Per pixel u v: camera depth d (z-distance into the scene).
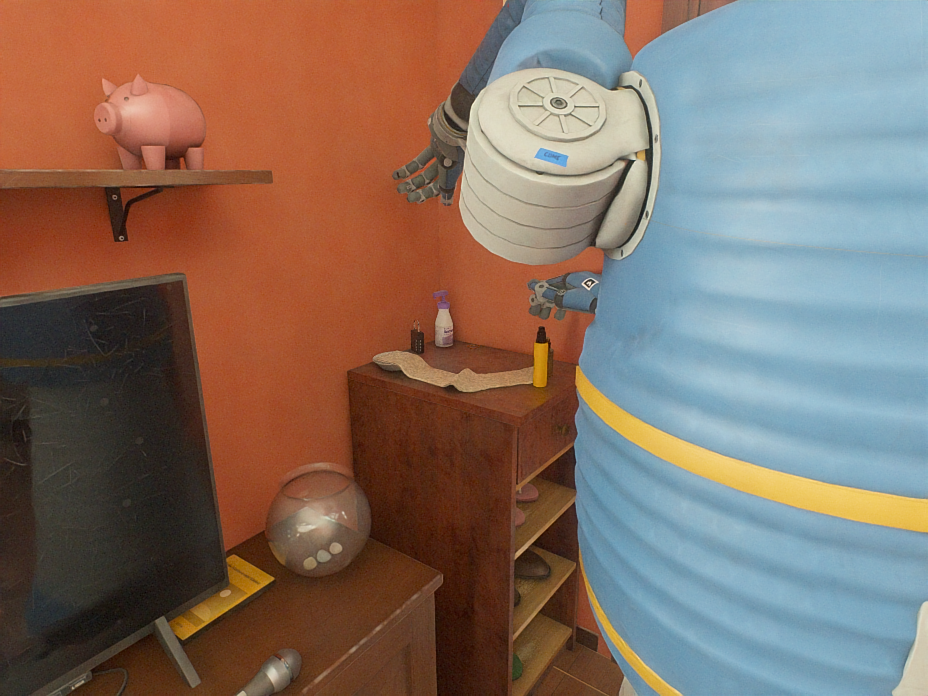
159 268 1.049
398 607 1.069
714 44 0.378
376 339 1.532
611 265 0.506
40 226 0.893
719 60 0.368
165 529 0.923
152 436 0.881
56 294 0.750
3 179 0.680
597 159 0.404
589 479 0.538
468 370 1.349
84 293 0.775
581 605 1.675
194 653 0.968
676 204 0.397
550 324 1.521
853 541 0.354
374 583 1.132
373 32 1.357
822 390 0.344
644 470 0.448
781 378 0.356
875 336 0.326
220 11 1.062
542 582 1.519
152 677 0.923
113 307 0.807
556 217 0.429
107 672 0.930
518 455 1.208
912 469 0.332
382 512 1.483
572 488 1.546
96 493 0.829
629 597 0.492
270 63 1.159
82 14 0.893
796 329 0.346
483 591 1.330
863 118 0.312
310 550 1.233
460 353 1.566
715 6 1.138
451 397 1.257
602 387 0.490
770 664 0.406
